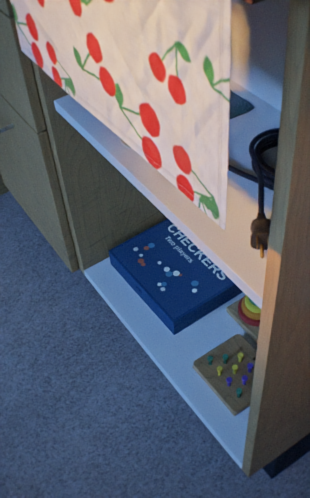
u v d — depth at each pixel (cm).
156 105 48.0
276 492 98.2
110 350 121.0
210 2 35.5
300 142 44.0
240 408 95.3
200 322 109.7
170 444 106.0
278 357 66.7
